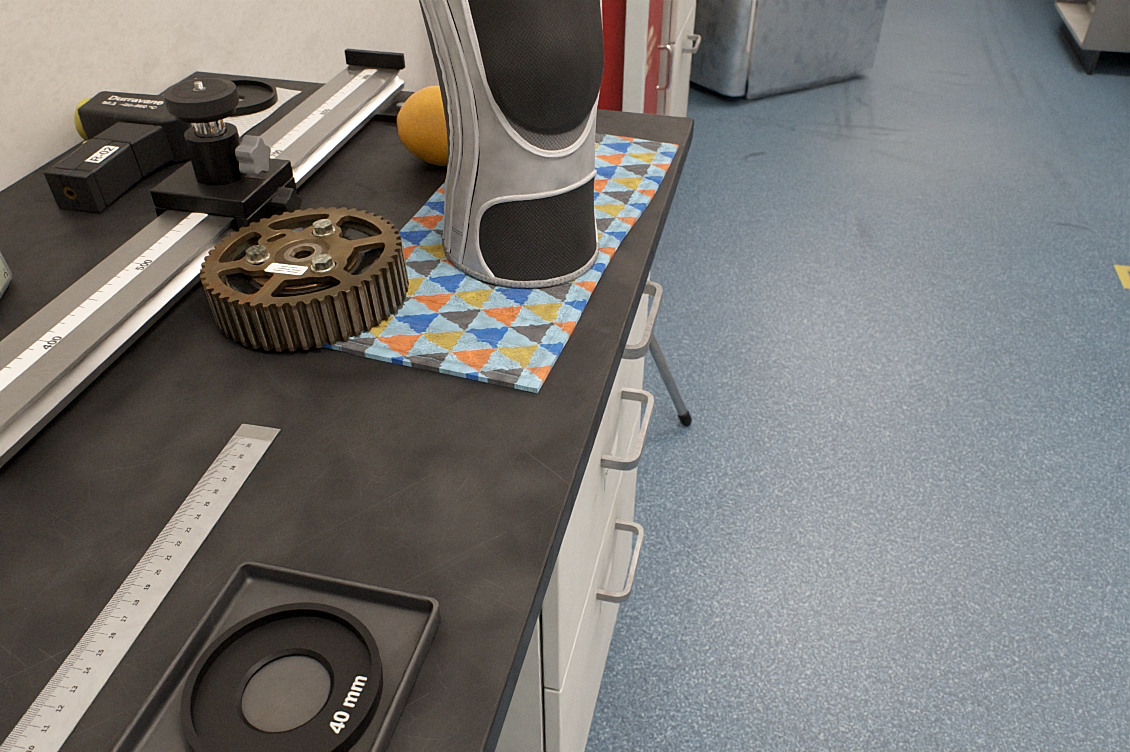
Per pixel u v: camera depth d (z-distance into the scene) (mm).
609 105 1963
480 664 427
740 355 1949
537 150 614
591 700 1132
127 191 816
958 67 3365
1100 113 3013
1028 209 2478
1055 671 1334
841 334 2011
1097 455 1701
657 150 877
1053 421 1778
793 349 1967
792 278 2197
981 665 1342
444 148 816
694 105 3074
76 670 424
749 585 1458
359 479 525
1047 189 2573
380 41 1536
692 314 2074
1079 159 2731
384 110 947
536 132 606
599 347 628
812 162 2716
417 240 737
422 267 704
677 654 1356
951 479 1650
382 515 503
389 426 562
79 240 746
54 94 865
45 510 506
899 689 1310
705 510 1588
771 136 2868
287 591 458
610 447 946
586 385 595
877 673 1331
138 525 497
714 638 1378
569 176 639
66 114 883
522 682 856
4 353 572
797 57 3063
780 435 1745
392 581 466
